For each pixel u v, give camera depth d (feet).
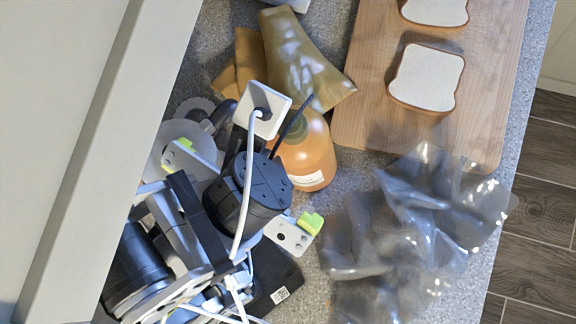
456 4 2.896
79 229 0.962
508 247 5.584
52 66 0.818
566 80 5.199
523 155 5.743
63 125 0.884
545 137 5.757
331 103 2.853
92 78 0.928
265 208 1.472
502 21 2.897
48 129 0.849
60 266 0.934
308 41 2.957
